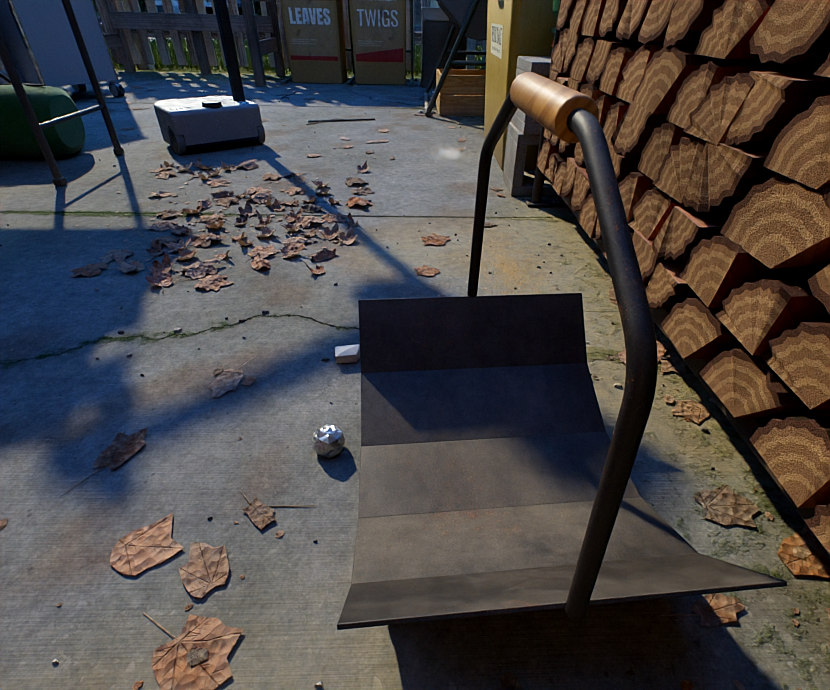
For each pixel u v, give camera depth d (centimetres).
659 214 67.9
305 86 341.5
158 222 124.8
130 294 95.8
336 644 44.2
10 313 89.0
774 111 45.3
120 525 53.8
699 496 58.5
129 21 359.0
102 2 363.3
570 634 45.4
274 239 119.6
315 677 42.0
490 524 49.2
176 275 102.8
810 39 41.4
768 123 46.5
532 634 45.3
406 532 48.1
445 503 52.6
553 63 119.3
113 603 46.8
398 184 158.8
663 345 84.4
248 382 74.0
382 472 55.9
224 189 150.5
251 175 163.3
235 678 41.8
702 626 46.2
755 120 48.0
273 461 61.7
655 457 63.7
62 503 55.9
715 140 54.1
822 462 40.1
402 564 43.2
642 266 72.0
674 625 46.3
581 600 30.4
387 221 131.4
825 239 40.3
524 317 67.1
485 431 61.2
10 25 239.0
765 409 47.5
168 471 60.1
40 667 42.2
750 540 53.9
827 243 41.3
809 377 41.7
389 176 166.1
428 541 46.5
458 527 48.8
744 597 48.6
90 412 68.3
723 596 48.3
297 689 41.3
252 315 90.4
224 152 187.3
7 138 163.1
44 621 45.3
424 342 65.4
